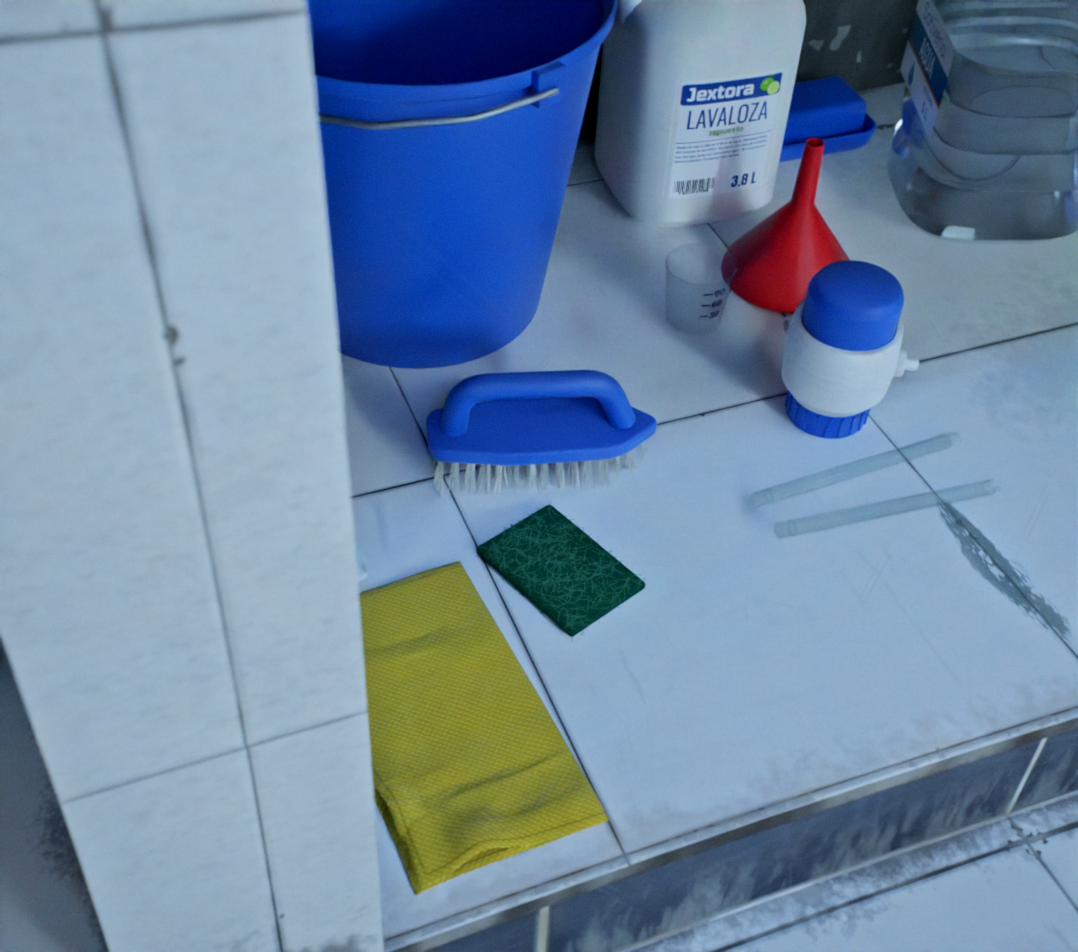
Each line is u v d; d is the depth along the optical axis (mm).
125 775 534
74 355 398
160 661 499
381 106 857
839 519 958
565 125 945
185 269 393
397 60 1114
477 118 852
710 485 977
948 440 1025
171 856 582
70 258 378
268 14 353
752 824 777
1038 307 1152
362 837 630
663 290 1147
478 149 897
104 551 453
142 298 394
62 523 438
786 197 1260
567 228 1207
